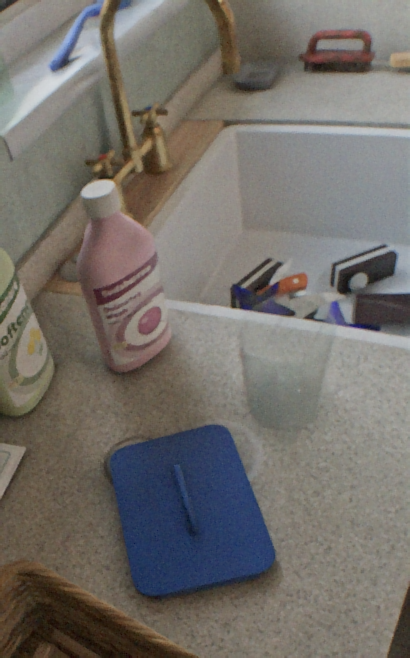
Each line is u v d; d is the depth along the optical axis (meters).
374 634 0.450
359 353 0.619
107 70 0.784
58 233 0.864
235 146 1.045
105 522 0.595
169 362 0.700
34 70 0.859
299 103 0.999
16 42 0.929
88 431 0.675
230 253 1.160
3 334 0.623
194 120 1.072
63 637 0.513
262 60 1.113
